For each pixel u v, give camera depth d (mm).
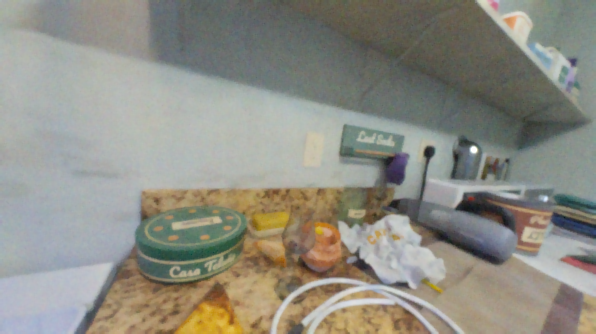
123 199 439
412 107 850
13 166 355
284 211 622
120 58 393
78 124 383
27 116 351
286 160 612
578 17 1337
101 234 433
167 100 442
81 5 356
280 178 615
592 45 1285
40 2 334
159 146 452
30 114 353
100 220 428
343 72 649
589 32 1297
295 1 501
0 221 360
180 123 462
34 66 344
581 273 526
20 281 353
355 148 657
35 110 354
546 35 1389
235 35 480
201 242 331
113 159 418
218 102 491
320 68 606
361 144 731
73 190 398
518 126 1474
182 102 456
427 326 294
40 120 360
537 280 458
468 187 709
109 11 374
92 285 364
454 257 517
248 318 276
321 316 286
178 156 473
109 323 246
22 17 328
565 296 403
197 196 493
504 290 388
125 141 422
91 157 401
